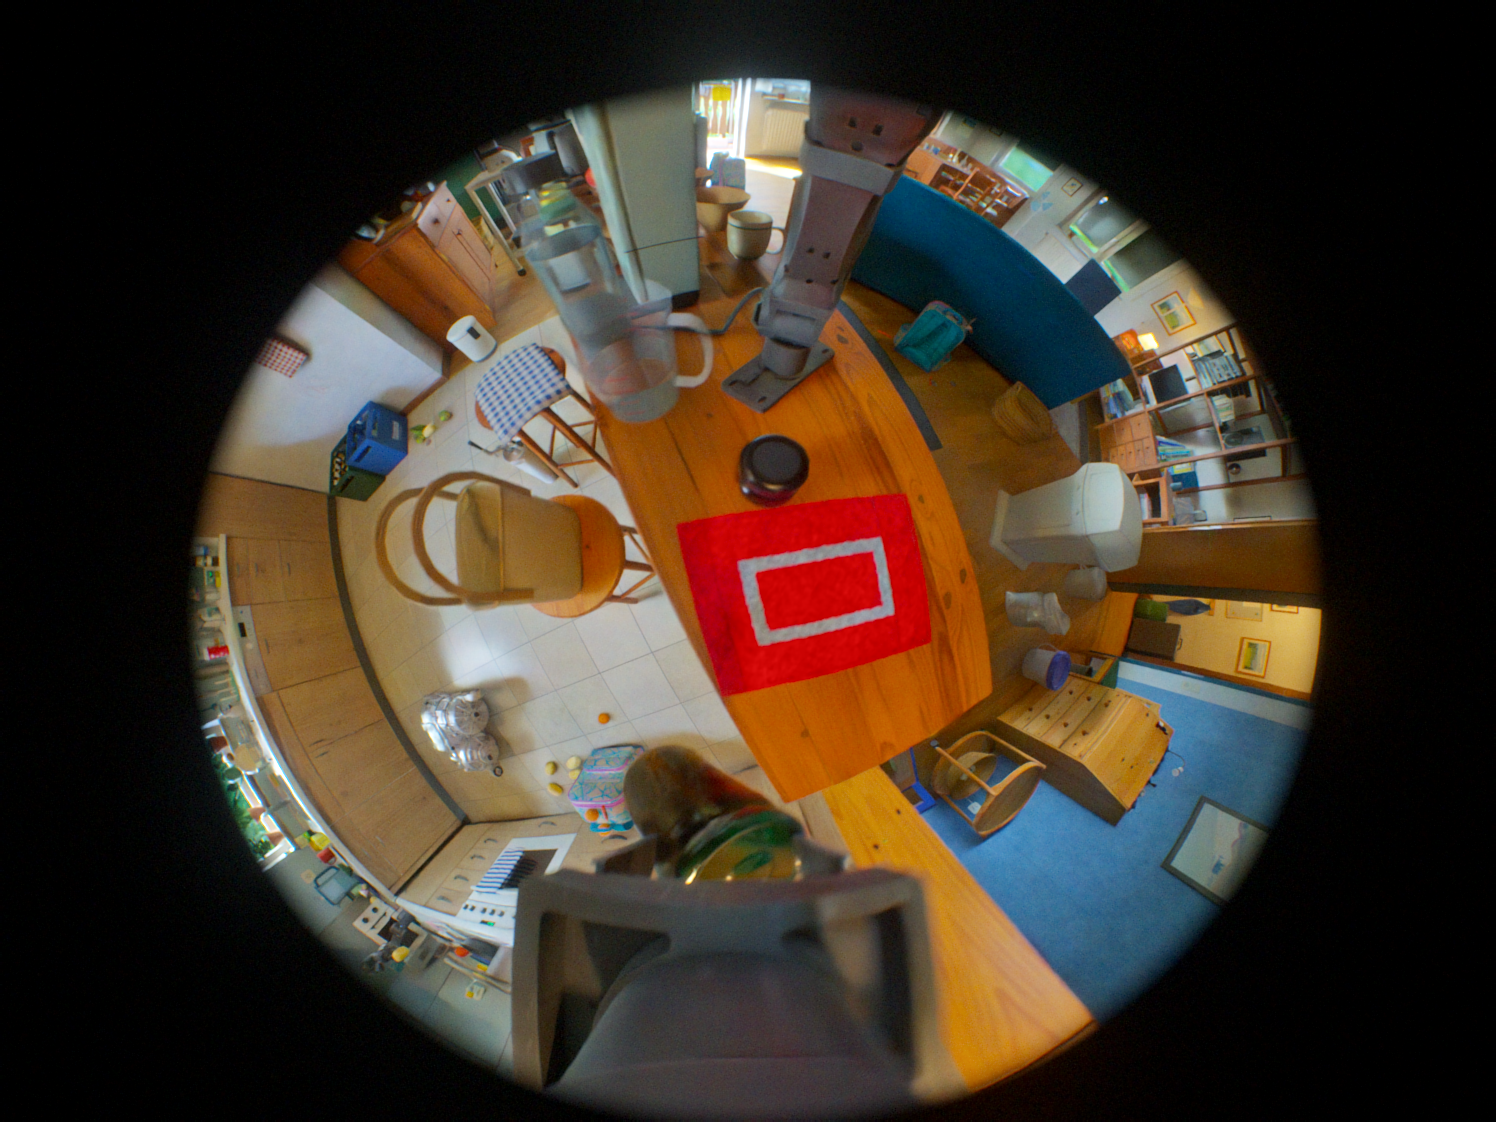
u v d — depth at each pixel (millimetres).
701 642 320
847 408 306
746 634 321
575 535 477
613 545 523
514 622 1055
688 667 1179
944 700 376
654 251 144
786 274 115
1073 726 1006
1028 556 1223
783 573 317
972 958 73
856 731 361
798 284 123
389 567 161
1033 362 847
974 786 1242
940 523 340
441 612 982
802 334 188
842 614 332
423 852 613
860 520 321
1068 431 1327
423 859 581
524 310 779
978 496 1261
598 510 510
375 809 501
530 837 921
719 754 1247
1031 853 723
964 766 1208
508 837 908
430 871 534
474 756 884
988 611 1351
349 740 550
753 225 168
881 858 222
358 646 828
